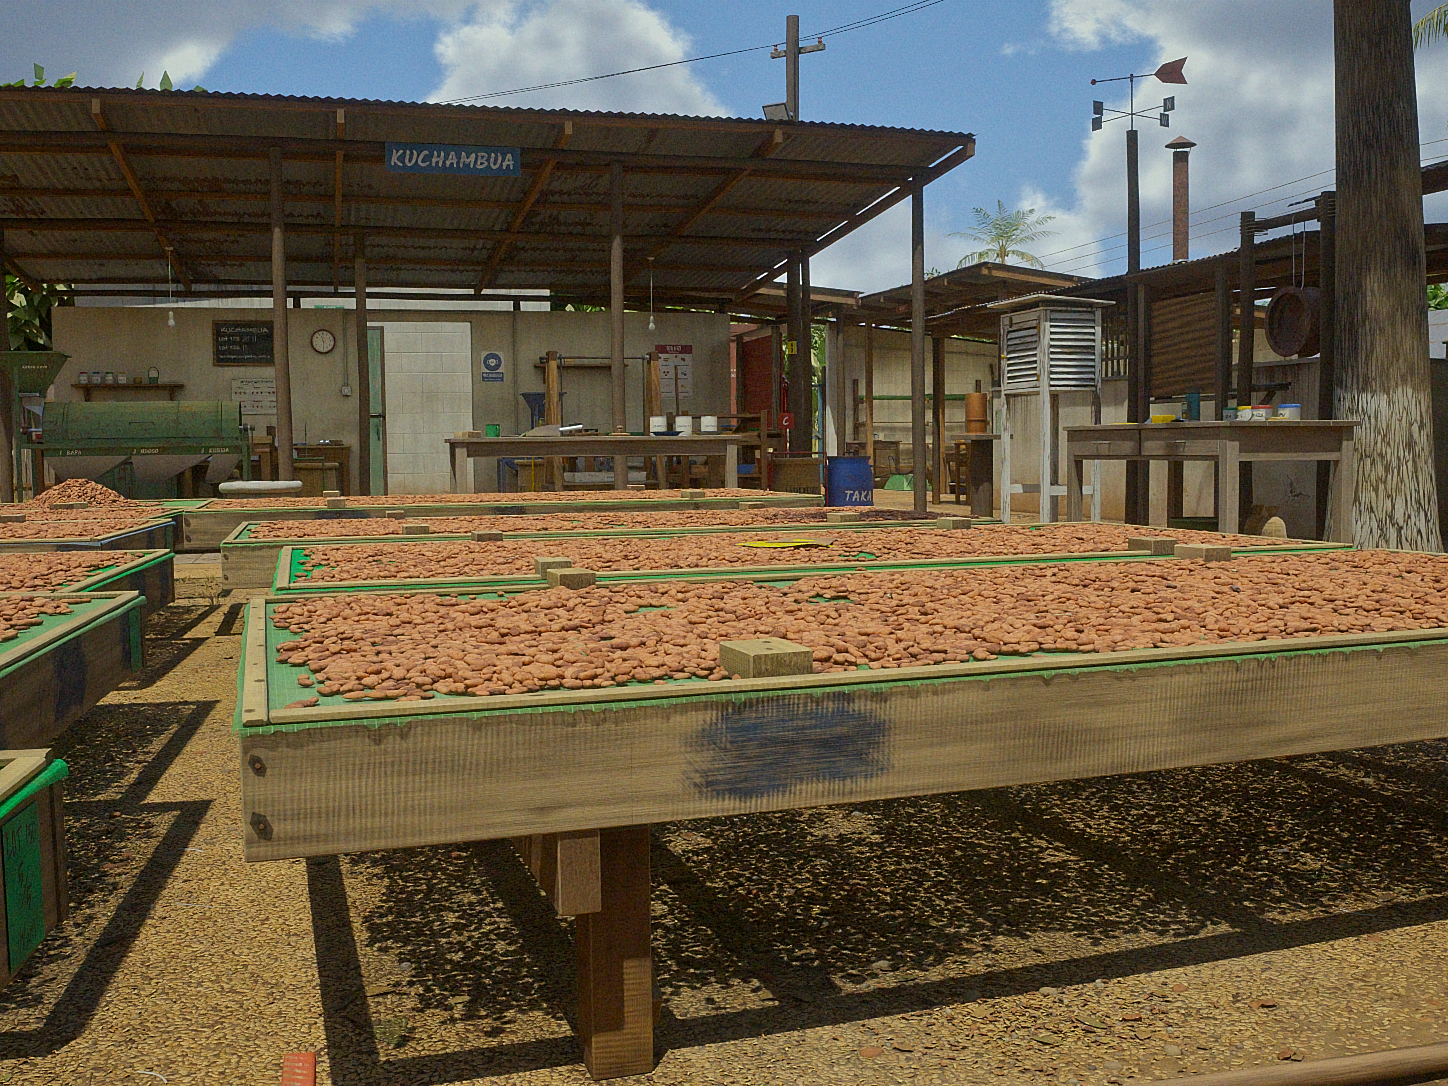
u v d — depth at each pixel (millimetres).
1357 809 2586
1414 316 6232
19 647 1801
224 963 1870
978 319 15230
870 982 1791
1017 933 1963
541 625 1962
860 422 24128
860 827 2531
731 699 1462
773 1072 1532
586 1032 1537
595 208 11556
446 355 15752
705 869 2288
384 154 9922
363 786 1348
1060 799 2708
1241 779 2840
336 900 2140
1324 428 5983
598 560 3115
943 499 18060
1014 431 14531
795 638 1792
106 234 11924
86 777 2964
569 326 14777
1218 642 1741
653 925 2019
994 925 1998
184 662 4621
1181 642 1755
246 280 14084
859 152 10350
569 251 13426
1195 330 8212
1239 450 5865
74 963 1866
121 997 1748
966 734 1560
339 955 1902
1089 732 1612
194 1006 1721
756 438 10802
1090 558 3169
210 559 9146
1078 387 7532
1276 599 2145
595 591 2400
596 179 10844
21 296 23741
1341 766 2935
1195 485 11499
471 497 5910
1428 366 6292
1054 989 1743
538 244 13007
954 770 1558
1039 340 7495
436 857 2368
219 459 9749
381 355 15544
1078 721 1606
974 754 1565
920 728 1540
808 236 13066
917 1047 1591
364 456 11573
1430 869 2208
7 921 981
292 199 10870
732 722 1468
